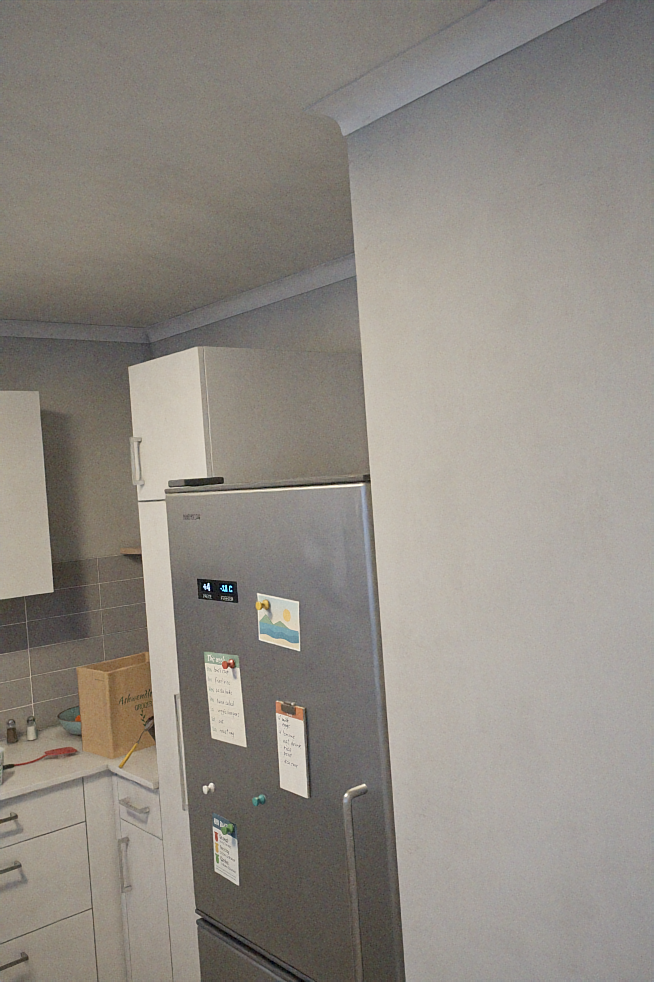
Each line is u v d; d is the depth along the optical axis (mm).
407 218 1532
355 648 1737
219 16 1293
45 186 1948
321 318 2924
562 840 1366
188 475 2473
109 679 2987
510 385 1387
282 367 2578
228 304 3285
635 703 1256
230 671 2078
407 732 1612
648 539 1225
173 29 1320
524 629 1396
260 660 1985
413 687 1593
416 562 1567
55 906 2823
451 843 1546
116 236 2366
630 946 1287
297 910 1937
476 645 1474
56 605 3471
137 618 3693
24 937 2756
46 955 2799
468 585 1479
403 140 1528
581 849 1341
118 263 2646
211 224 2318
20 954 2747
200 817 2226
